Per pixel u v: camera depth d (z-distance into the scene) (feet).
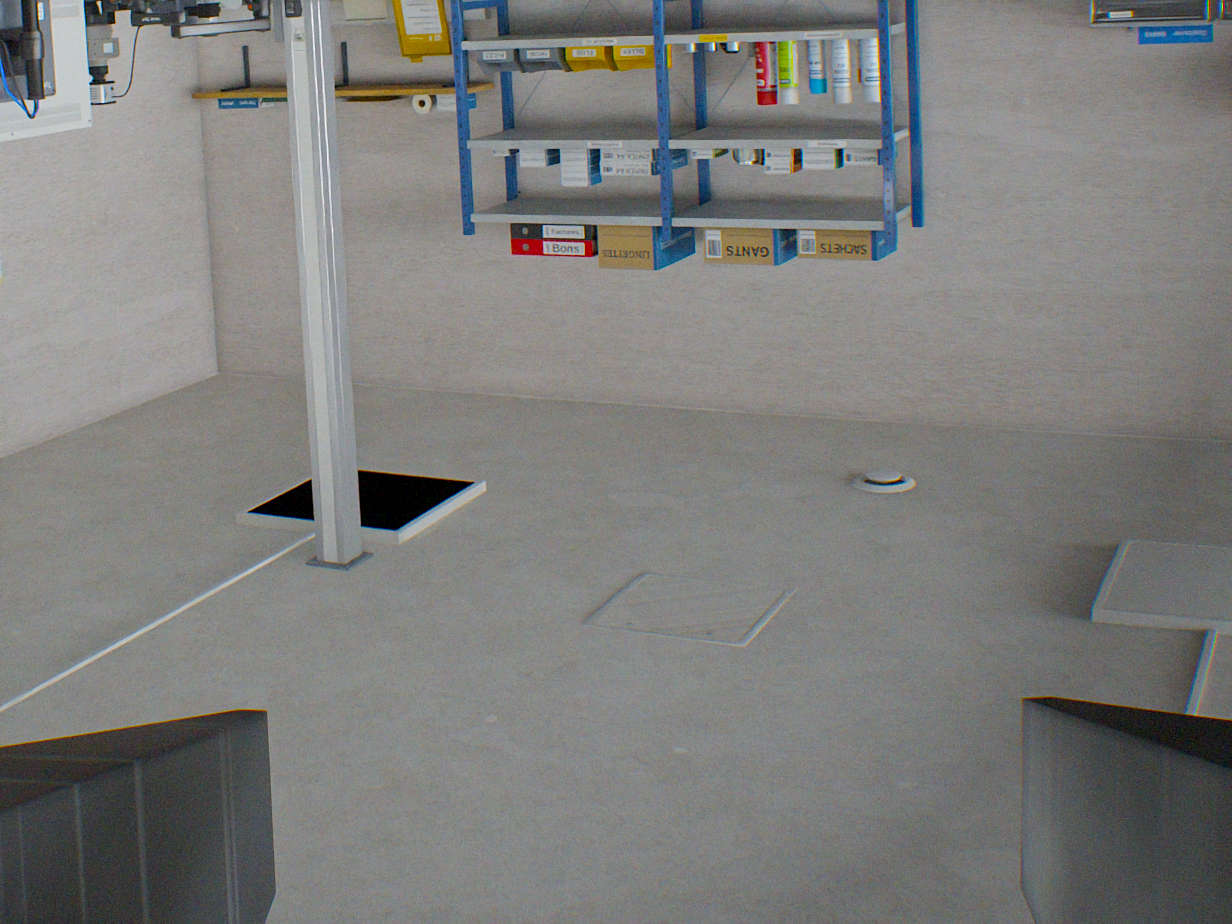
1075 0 19.621
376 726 13.717
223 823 0.288
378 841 11.854
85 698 14.591
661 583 16.390
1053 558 16.173
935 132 20.601
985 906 10.361
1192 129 19.116
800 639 14.811
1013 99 20.097
